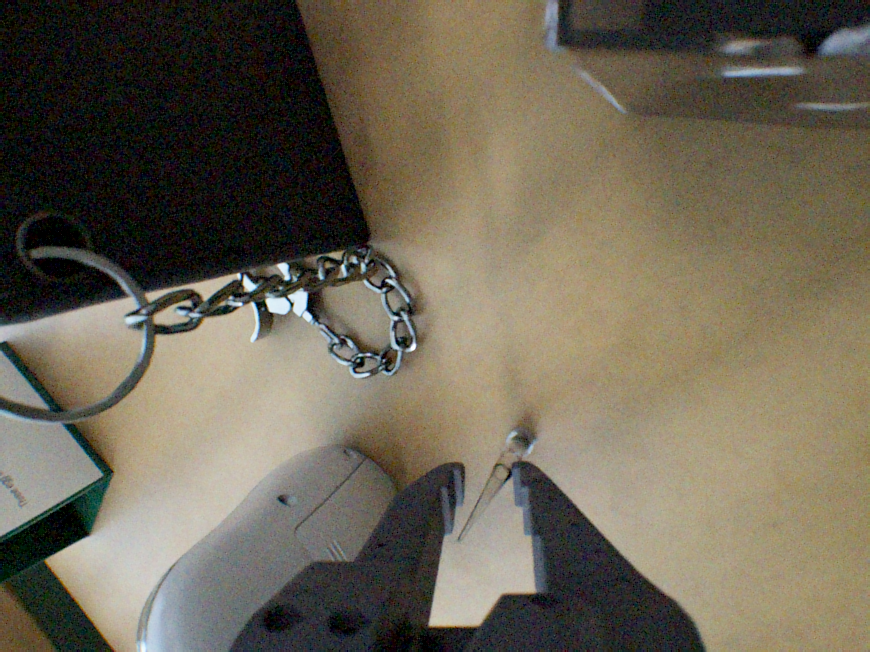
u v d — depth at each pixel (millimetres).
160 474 252
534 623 68
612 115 129
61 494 252
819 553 134
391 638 74
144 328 90
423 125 150
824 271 118
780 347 126
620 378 145
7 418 262
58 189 84
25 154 81
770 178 118
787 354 126
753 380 131
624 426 148
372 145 158
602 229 137
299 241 136
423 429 178
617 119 128
